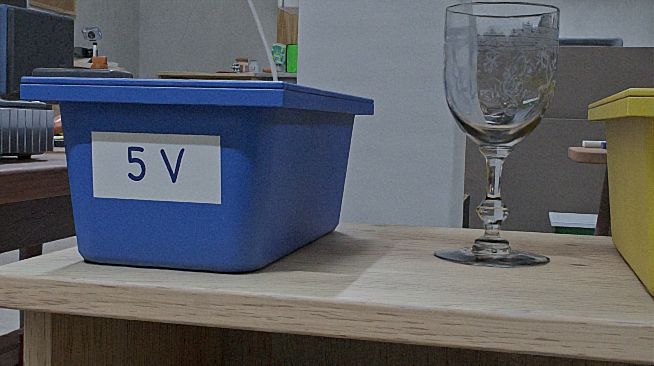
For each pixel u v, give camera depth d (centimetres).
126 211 48.5
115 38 596.3
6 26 339.0
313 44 108.3
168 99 45.8
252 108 46.1
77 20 545.4
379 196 107.5
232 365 78.4
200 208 47.5
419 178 106.2
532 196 340.1
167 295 44.3
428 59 105.1
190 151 47.0
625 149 51.3
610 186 62.2
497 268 52.8
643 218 44.7
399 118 106.3
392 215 107.2
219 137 46.5
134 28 624.1
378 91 106.7
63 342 50.7
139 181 48.0
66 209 75.5
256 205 47.4
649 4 551.7
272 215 49.2
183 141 47.0
